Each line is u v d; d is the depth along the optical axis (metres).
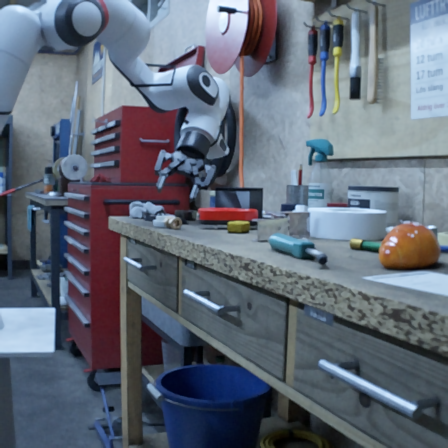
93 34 1.080
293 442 1.677
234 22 1.945
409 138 1.400
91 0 1.062
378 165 1.543
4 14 1.016
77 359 3.146
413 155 1.388
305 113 1.888
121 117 2.586
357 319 0.571
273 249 0.891
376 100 1.517
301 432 1.696
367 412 0.604
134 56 1.262
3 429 1.047
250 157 2.273
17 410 2.363
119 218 1.567
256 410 1.411
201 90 1.381
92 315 2.573
